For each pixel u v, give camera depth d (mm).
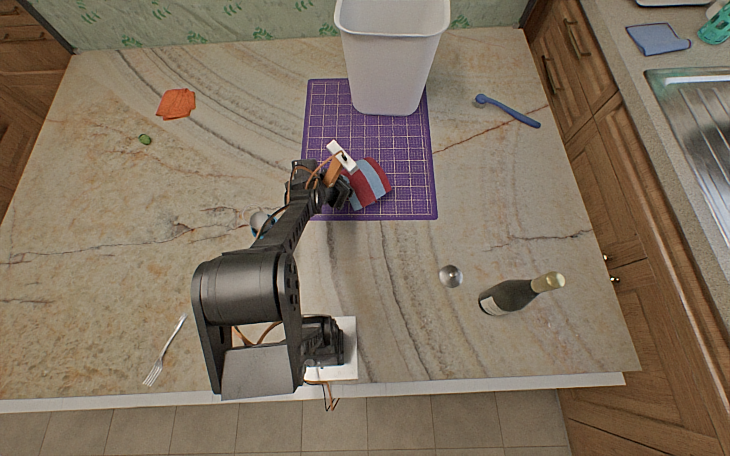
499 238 878
